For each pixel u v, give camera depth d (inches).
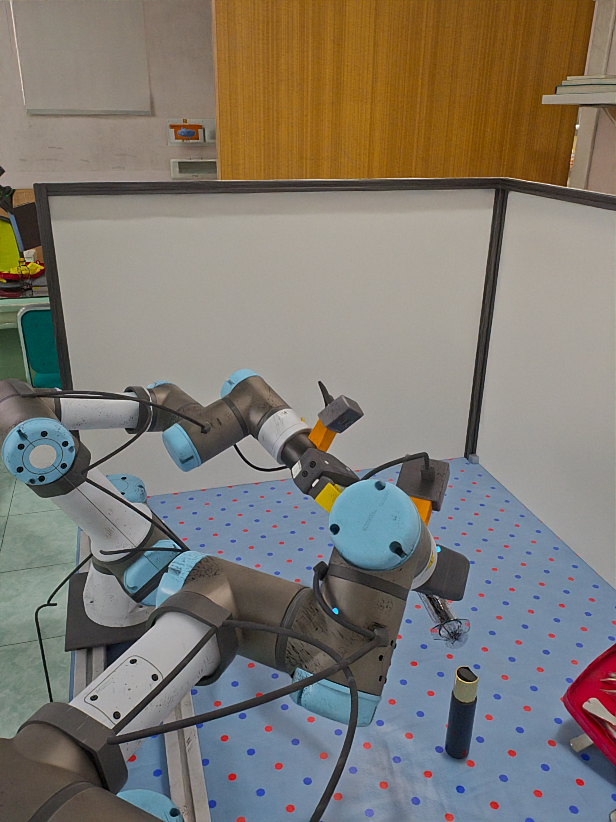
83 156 203.62
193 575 20.37
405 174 75.30
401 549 18.68
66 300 49.83
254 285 53.17
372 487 18.86
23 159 199.69
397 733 35.96
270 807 32.03
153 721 16.62
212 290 52.43
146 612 40.83
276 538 52.30
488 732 36.09
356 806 32.13
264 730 36.02
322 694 17.86
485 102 75.41
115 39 193.49
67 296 49.74
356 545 18.40
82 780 13.86
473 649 41.69
